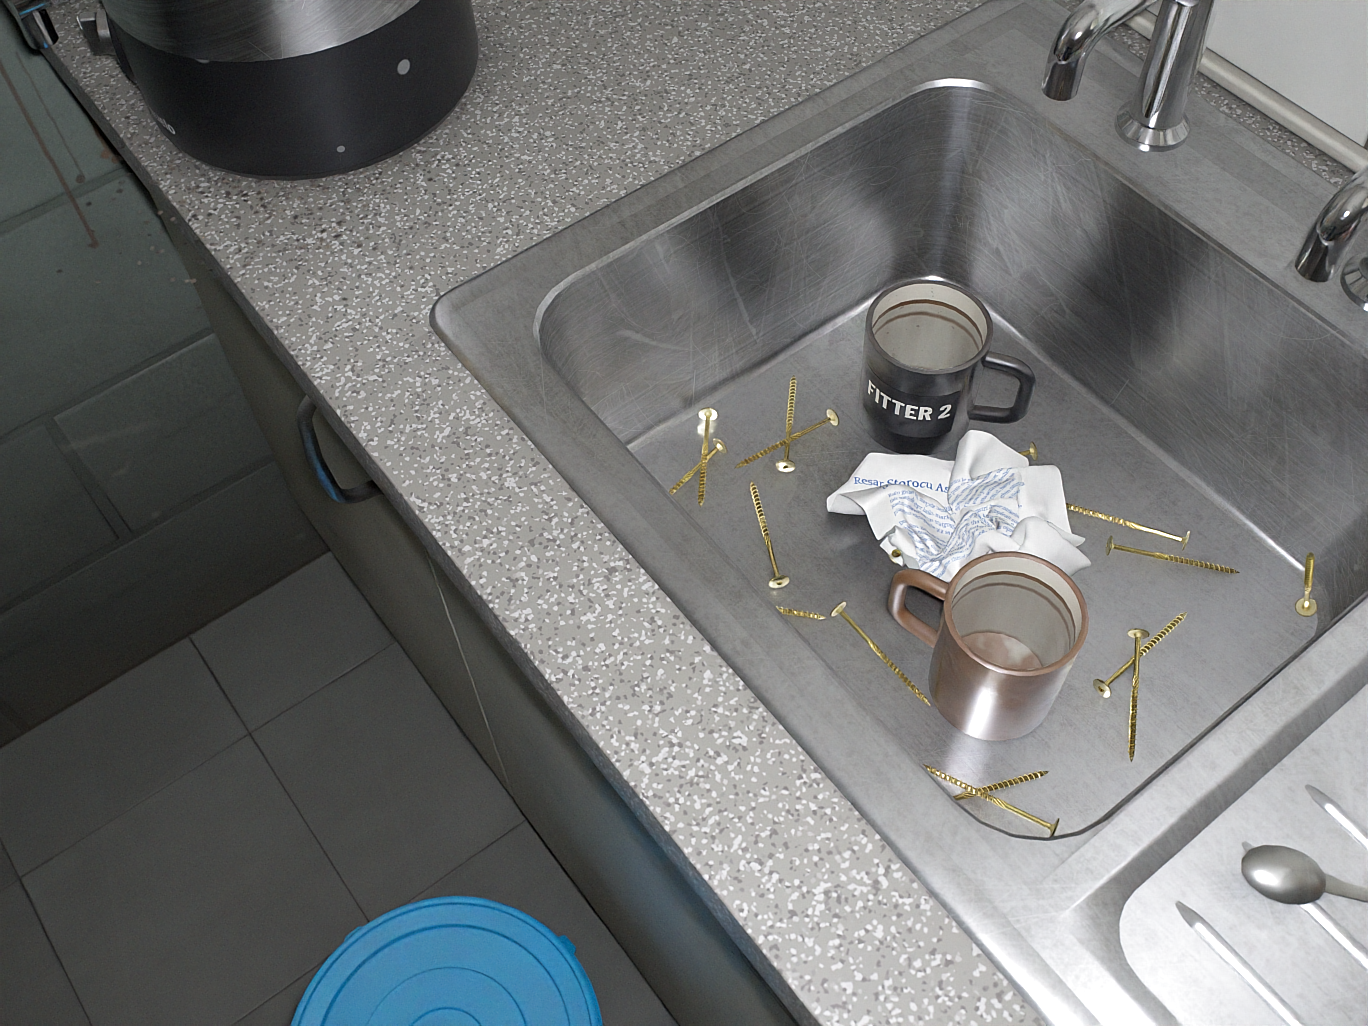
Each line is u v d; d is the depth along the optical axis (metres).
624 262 0.828
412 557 1.095
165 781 1.610
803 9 0.953
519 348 0.778
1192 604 0.870
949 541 0.853
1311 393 0.808
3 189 1.158
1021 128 0.897
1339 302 0.783
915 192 0.970
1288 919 0.590
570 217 0.840
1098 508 0.913
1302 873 0.586
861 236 0.967
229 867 1.548
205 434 1.505
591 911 1.510
